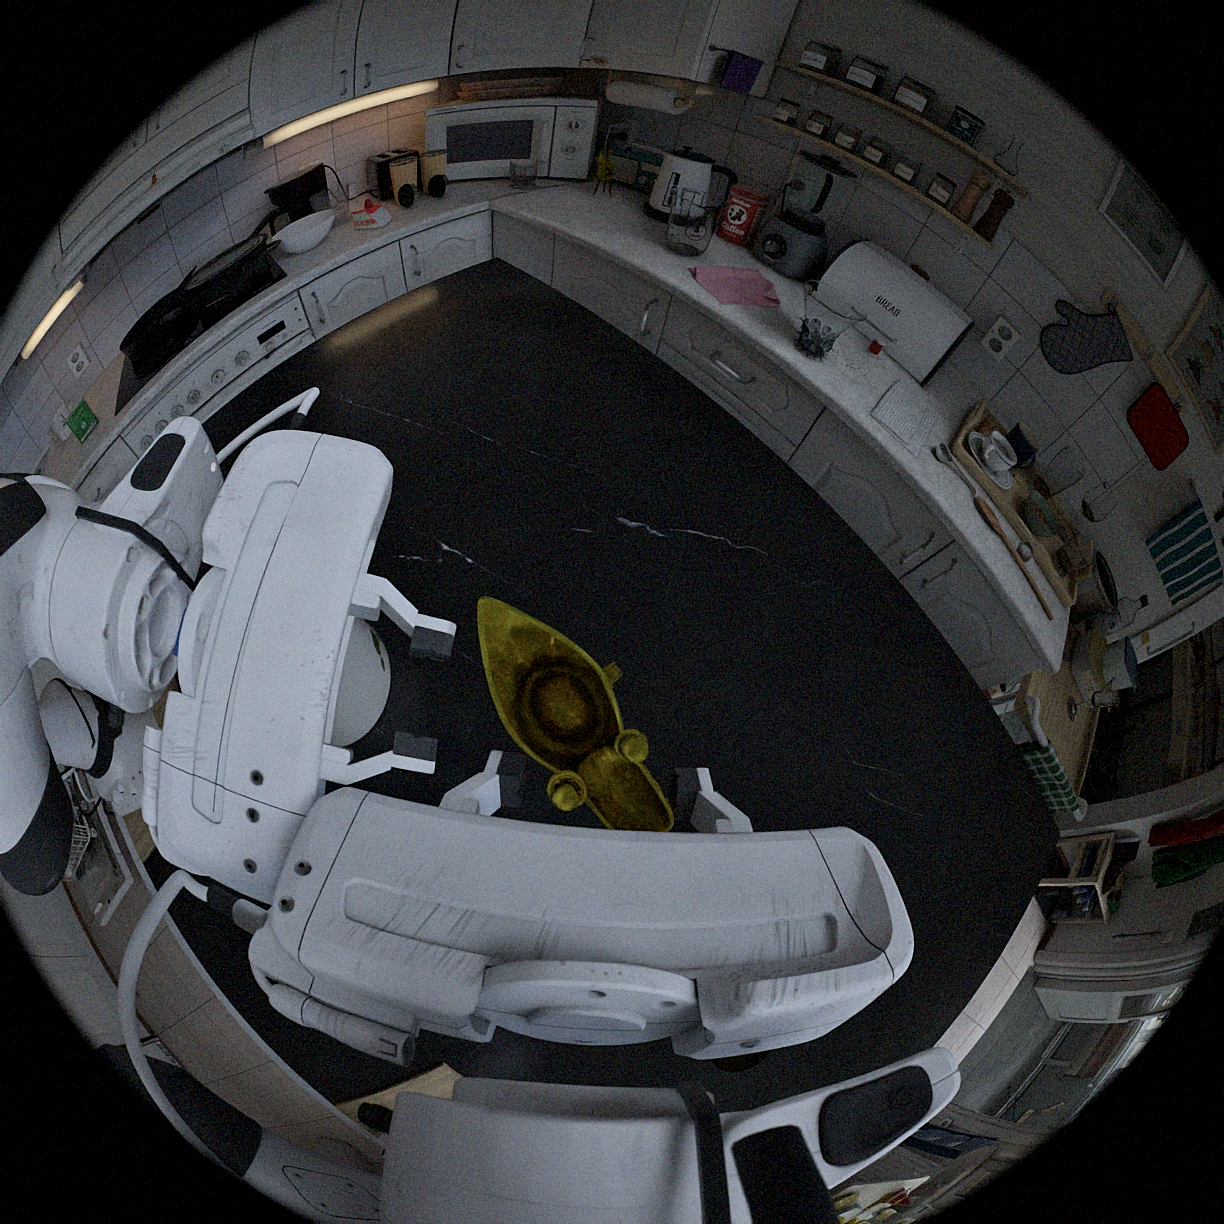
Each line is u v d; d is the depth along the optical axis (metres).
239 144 0.240
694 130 0.804
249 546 0.144
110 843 0.647
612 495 0.653
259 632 0.138
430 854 0.118
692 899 0.115
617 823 0.180
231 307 0.629
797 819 0.527
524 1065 0.361
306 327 0.840
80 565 0.077
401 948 0.085
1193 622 0.454
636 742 0.146
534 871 0.120
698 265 0.801
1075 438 0.667
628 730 0.163
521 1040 0.378
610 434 0.693
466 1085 0.053
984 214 0.441
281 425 0.629
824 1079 0.367
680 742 0.545
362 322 0.743
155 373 0.541
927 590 0.814
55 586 0.066
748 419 0.918
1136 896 0.636
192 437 0.123
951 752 0.587
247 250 0.548
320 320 0.856
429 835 0.125
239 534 0.139
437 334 0.741
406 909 0.100
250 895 0.106
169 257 0.492
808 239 0.745
